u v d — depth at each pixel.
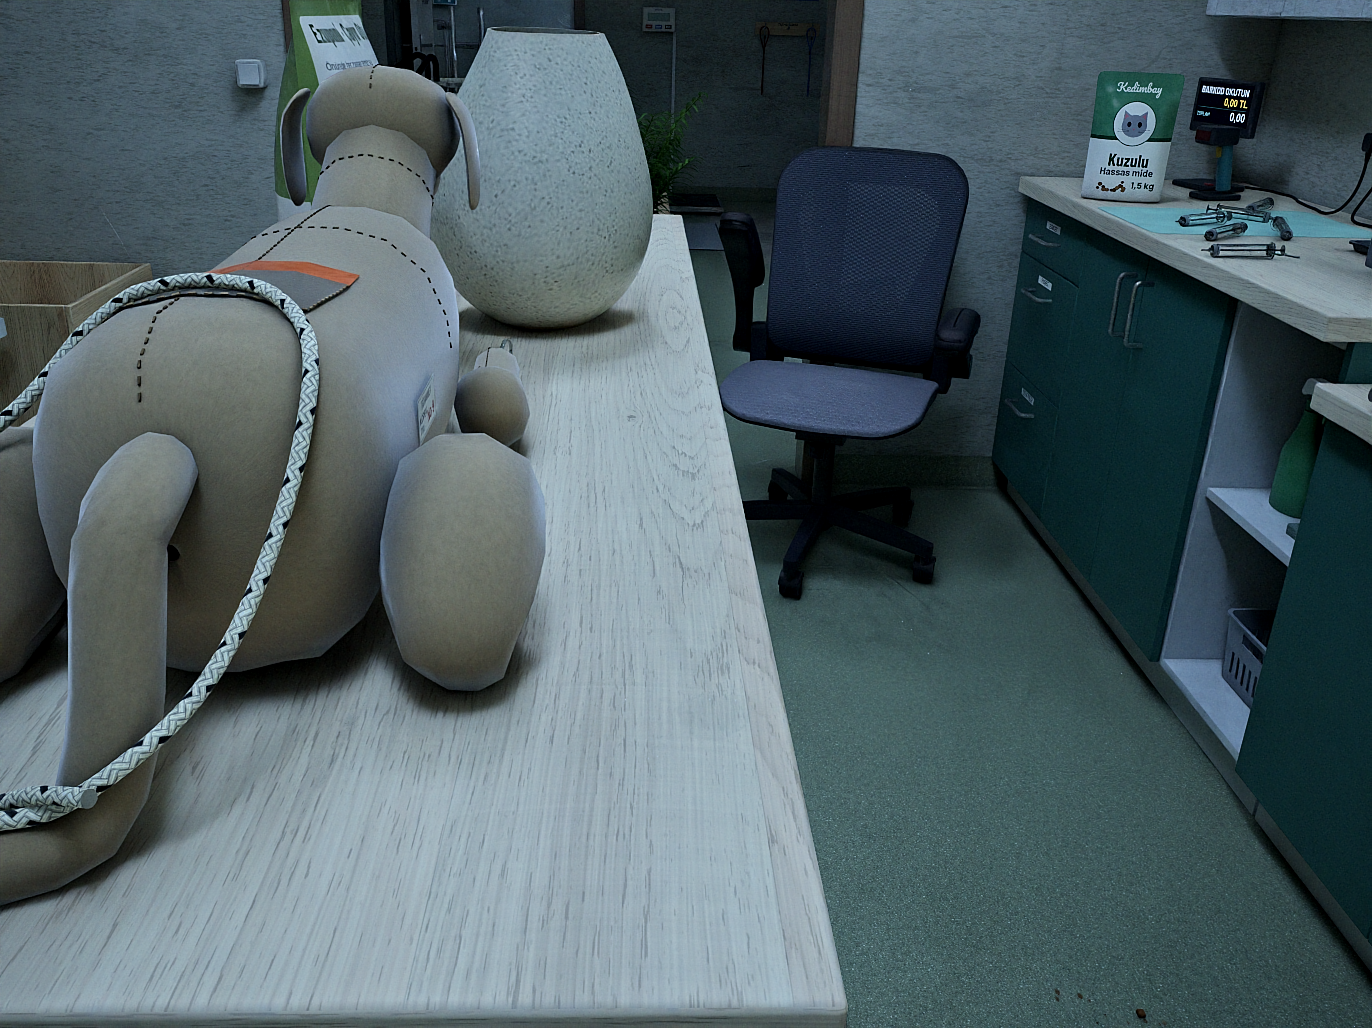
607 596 0.618
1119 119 2.632
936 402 3.351
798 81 8.102
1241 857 1.961
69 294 3.102
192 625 0.487
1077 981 1.699
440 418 0.671
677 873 0.422
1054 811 2.060
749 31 7.962
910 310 2.916
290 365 0.478
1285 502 2.061
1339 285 1.902
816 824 2.009
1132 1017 1.640
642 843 0.437
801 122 8.212
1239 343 2.073
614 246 1.050
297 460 0.460
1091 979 1.703
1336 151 2.738
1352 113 2.679
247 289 0.511
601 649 0.567
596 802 0.458
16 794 0.397
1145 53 2.993
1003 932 1.785
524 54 0.999
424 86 0.820
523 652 0.562
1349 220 2.541
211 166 3.019
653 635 0.581
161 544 0.419
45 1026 0.359
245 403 0.461
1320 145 2.802
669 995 0.370
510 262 1.022
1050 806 2.073
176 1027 0.361
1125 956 1.747
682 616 0.600
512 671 0.546
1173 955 1.751
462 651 0.495
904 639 2.610
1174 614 2.291
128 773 0.408
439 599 0.494
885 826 2.009
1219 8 2.832
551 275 1.032
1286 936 1.795
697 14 7.907
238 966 0.376
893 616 2.707
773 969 0.381
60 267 3.073
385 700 0.520
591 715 0.514
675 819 0.450
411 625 0.499
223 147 3.001
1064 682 2.461
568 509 0.722
